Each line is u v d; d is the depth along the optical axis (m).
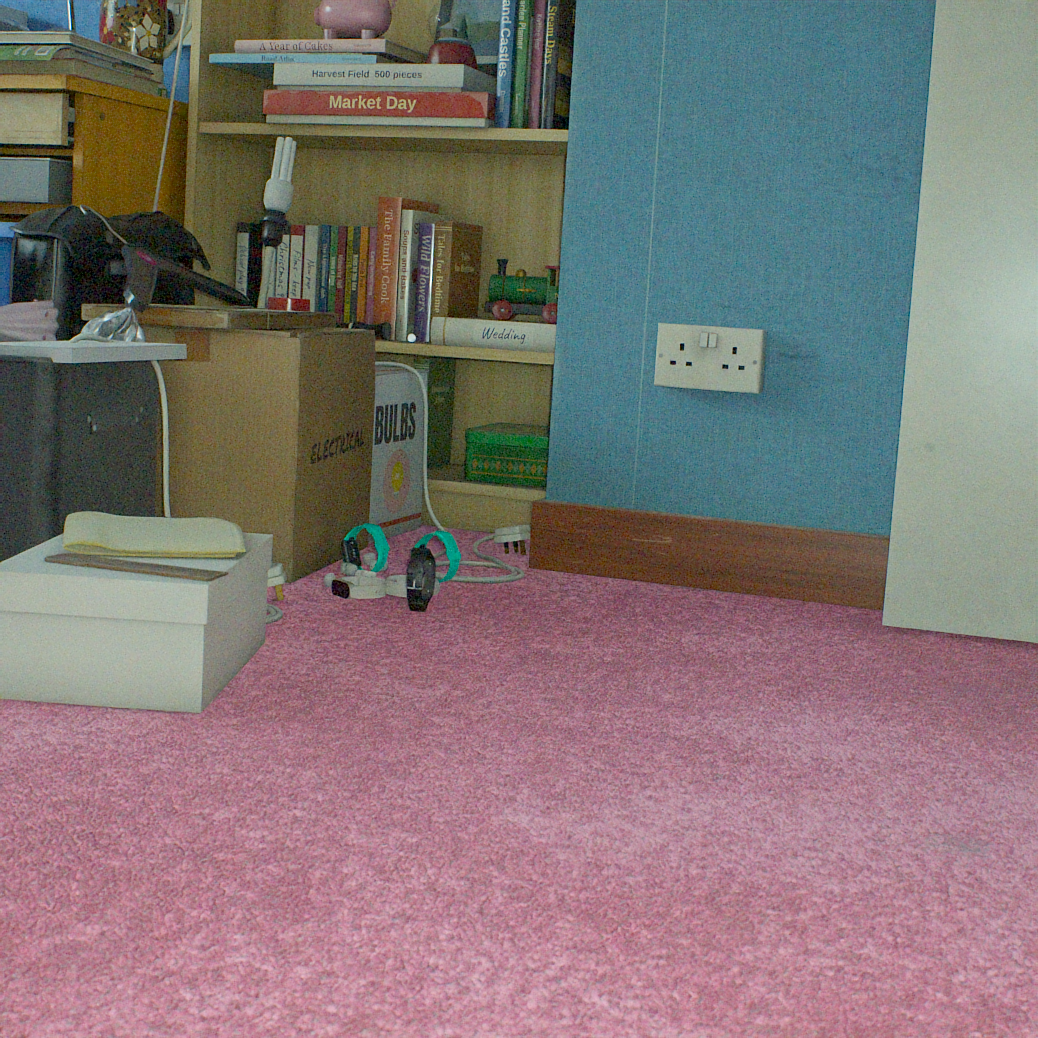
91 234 2.243
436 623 1.920
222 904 1.026
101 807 1.193
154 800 1.218
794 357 2.190
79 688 1.461
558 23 2.557
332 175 2.953
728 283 2.211
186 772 1.293
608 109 2.243
